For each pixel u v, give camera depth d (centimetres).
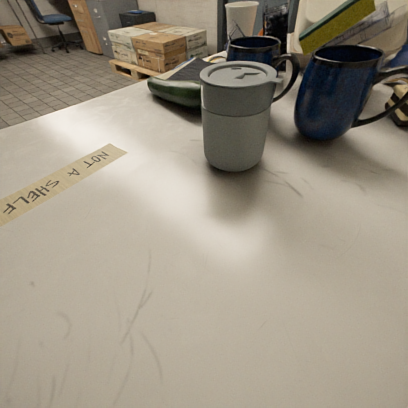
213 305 19.0
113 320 18.5
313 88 29.2
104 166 33.1
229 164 28.8
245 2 64.0
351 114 29.6
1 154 36.4
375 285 19.7
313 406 14.7
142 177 31.1
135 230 24.8
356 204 26.1
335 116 29.6
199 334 17.6
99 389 15.6
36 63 381.6
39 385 16.0
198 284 20.3
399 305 18.5
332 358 16.3
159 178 30.7
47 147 37.5
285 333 17.4
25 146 37.9
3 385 16.2
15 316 19.2
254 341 17.1
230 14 60.8
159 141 37.3
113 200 28.2
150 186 29.7
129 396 15.3
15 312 19.4
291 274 20.6
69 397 15.5
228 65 27.0
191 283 20.4
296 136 36.6
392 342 16.9
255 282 20.2
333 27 37.4
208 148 29.1
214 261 21.8
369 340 16.9
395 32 48.1
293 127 38.6
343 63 26.1
